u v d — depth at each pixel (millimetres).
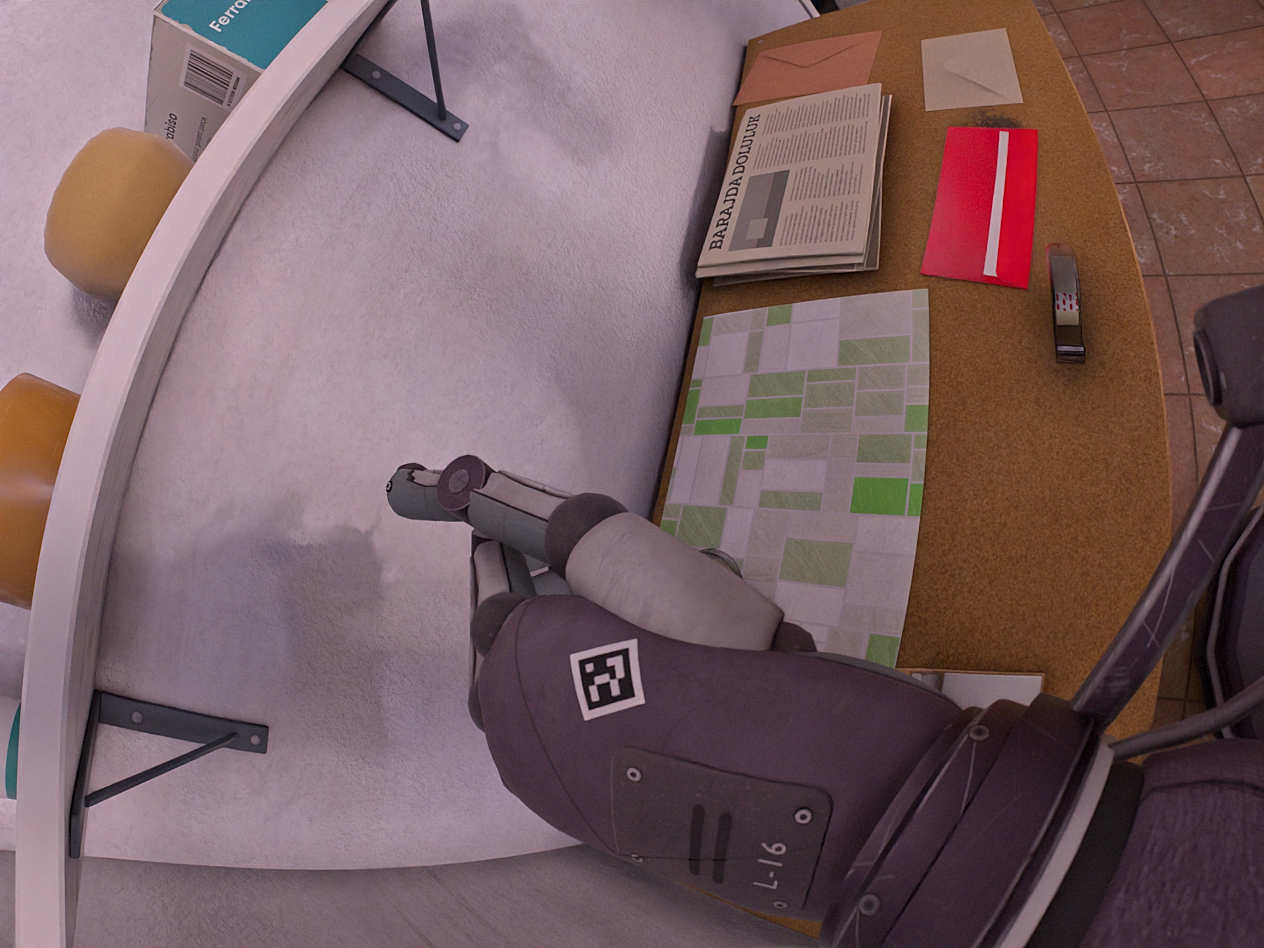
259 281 302
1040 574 320
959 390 403
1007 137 403
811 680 86
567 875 446
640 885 452
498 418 457
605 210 537
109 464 139
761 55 713
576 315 515
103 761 210
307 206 320
